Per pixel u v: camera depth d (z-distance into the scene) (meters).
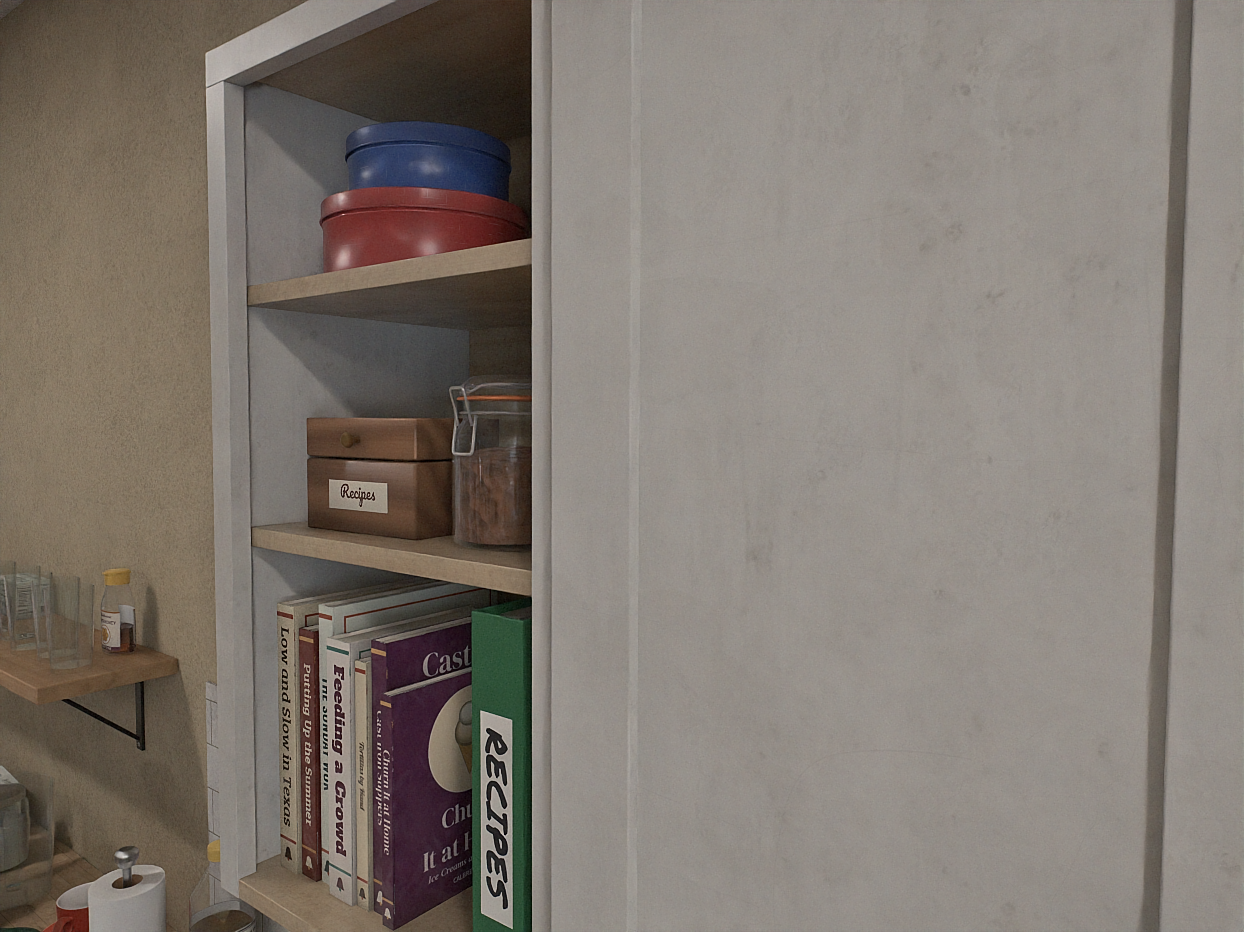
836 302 0.408
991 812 0.373
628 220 0.471
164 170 1.489
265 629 0.827
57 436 1.820
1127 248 0.335
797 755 0.429
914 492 0.389
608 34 0.475
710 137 0.447
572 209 0.496
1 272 1.987
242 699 0.796
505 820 0.605
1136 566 0.337
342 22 0.654
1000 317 0.364
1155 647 0.334
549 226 0.533
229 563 0.786
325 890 0.781
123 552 1.644
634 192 0.471
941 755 0.386
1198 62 0.312
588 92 0.485
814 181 0.413
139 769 1.635
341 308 0.813
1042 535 0.357
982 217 0.367
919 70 0.381
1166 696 0.332
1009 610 0.366
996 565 0.368
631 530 0.479
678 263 0.462
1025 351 0.358
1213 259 0.312
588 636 0.500
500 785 0.607
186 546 1.489
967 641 0.377
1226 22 0.307
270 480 0.826
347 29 0.661
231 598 0.787
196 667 1.483
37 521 1.906
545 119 0.532
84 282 1.708
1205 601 0.317
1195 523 0.318
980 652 0.374
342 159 0.877
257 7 1.292
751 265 0.435
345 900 0.760
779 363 0.428
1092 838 0.350
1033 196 0.354
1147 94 0.329
